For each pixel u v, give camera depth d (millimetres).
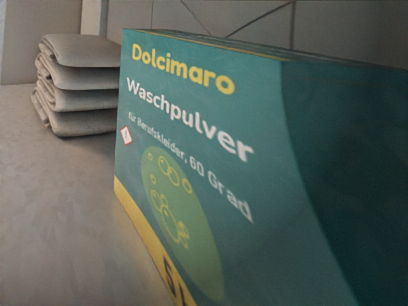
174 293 283
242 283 230
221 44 249
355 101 211
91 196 352
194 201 250
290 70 192
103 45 552
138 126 318
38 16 1046
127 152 335
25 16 1025
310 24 366
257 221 212
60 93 497
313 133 196
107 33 883
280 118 191
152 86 299
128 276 288
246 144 208
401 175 216
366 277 194
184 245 265
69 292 274
